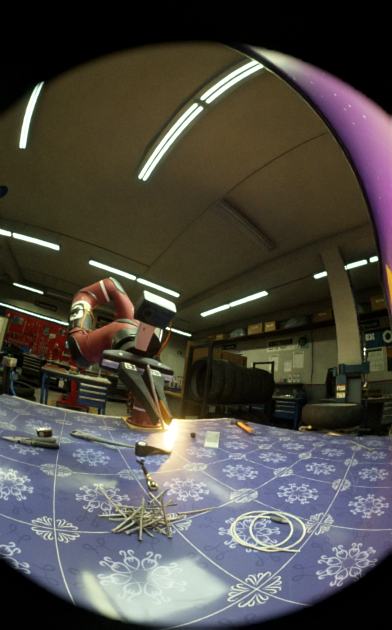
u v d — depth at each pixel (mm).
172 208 2152
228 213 2077
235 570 89
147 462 473
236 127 910
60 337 4963
